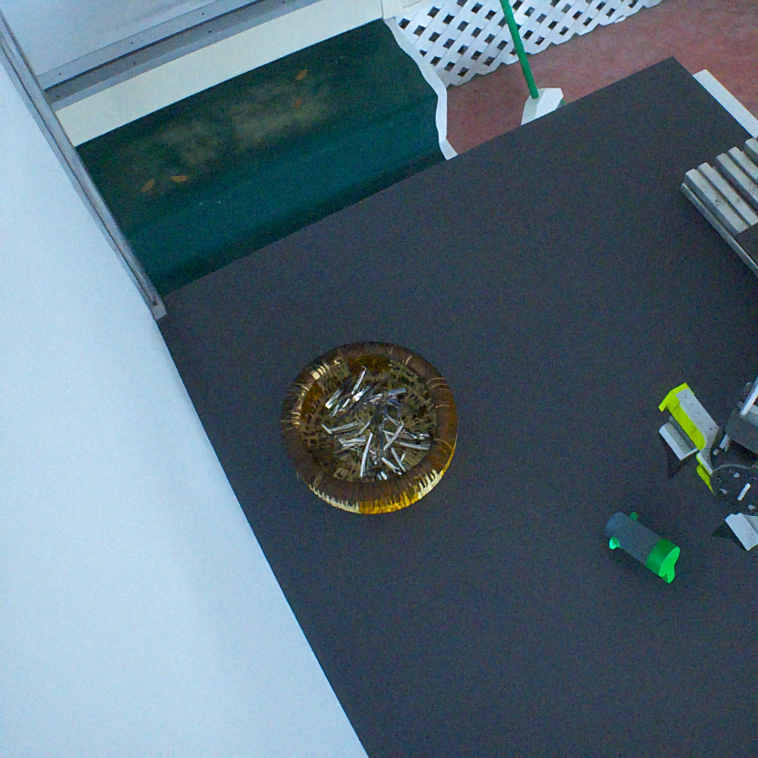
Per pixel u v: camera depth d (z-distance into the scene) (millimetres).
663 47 2611
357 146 1999
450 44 2610
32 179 606
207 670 382
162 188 1849
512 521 975
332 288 1140
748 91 2514
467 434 1031
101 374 517
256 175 1887
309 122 1944
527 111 2203
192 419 952
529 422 1039
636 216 1198
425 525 973
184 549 494
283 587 935
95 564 300
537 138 1273
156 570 393
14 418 292
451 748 845
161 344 1034
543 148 1263
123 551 351
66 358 435
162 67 1867
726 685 872
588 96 1318
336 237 1183
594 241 1176
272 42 1985
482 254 1166
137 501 433
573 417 1042
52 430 336
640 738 846
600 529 968
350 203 2069
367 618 918
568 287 1138
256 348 1094
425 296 1133
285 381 1070
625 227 1188
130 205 1829
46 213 601
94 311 615
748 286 1136
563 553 954
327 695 803
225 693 391
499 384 1066
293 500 989
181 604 406
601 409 1047
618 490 992
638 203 1210
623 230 1185
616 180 1231
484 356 1086
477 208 1207
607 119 1293
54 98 1774
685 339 1096
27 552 237
